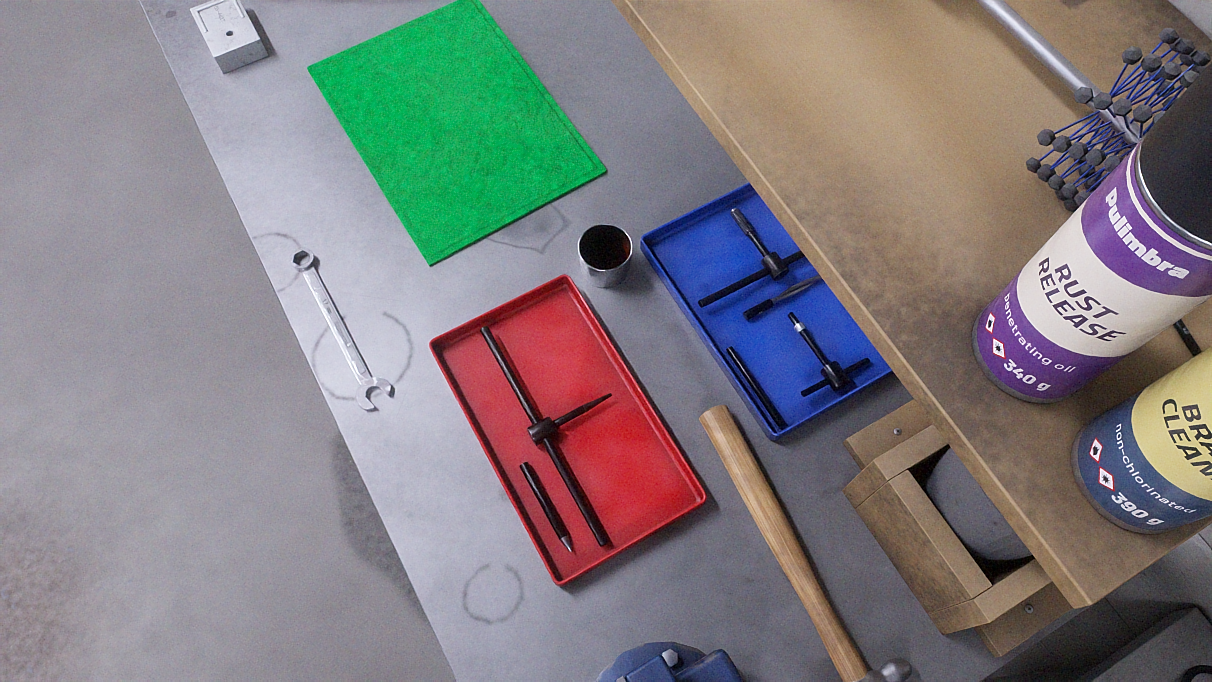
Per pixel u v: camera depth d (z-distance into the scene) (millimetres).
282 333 1927
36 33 2277
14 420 1841
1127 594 925
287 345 1915
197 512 1763
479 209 1001
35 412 1848
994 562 762
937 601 789
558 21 1124
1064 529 438
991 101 548
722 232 992
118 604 1688
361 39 1110
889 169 527
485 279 969
